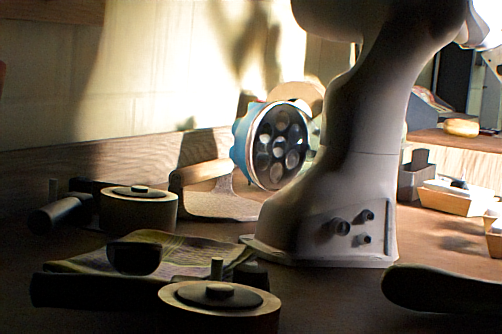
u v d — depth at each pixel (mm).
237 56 2005
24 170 1305
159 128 1734
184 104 1812
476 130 2372
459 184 1688
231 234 1323
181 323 754
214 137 1888
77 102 1460
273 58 2202
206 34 1843
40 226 1124
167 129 1765
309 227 1184
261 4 2075
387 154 1219
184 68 1783
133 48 1589
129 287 848
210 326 746
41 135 1386
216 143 1903
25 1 1245
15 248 1120
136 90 1627
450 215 1686
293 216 1184
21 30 1289
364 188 1205
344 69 2746
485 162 2164
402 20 1126
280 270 1141
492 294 1005
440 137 2277
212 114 1941
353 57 2811
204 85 1879
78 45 1431
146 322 885
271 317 769
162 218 1231
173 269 1043
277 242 1199
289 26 2262
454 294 988
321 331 912
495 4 1592
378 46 1152
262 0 2076
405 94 1199
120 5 1522
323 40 2520
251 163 1669
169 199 1240
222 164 1532
